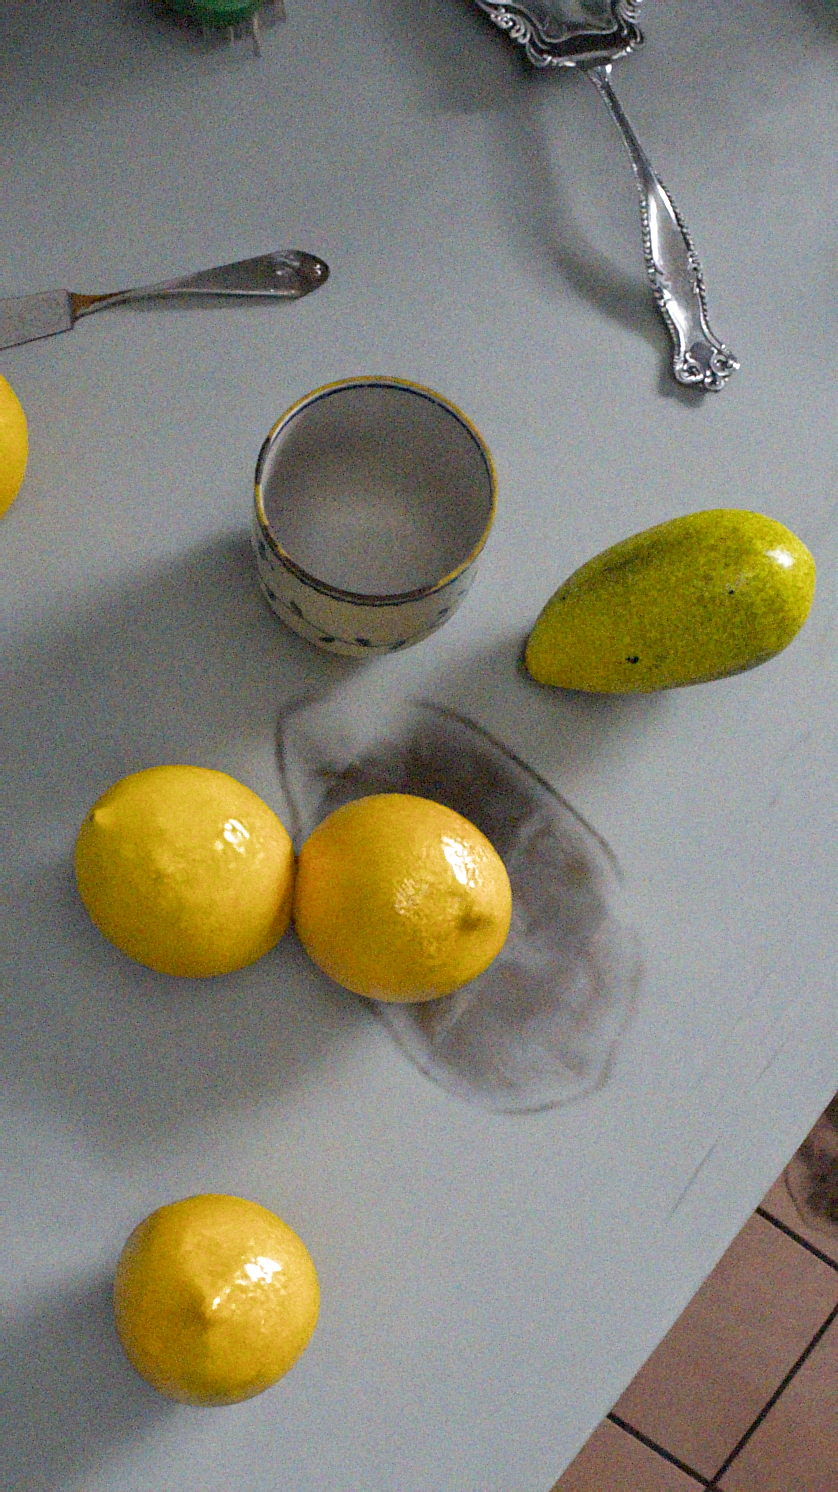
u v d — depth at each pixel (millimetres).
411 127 655
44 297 626
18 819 585
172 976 552
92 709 595
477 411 630
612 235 650
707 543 557
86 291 630
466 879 527
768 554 554
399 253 642
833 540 629
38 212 636
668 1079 582
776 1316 1427
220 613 606
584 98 664
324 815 593
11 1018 571
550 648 585
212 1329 485
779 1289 1432
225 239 638
